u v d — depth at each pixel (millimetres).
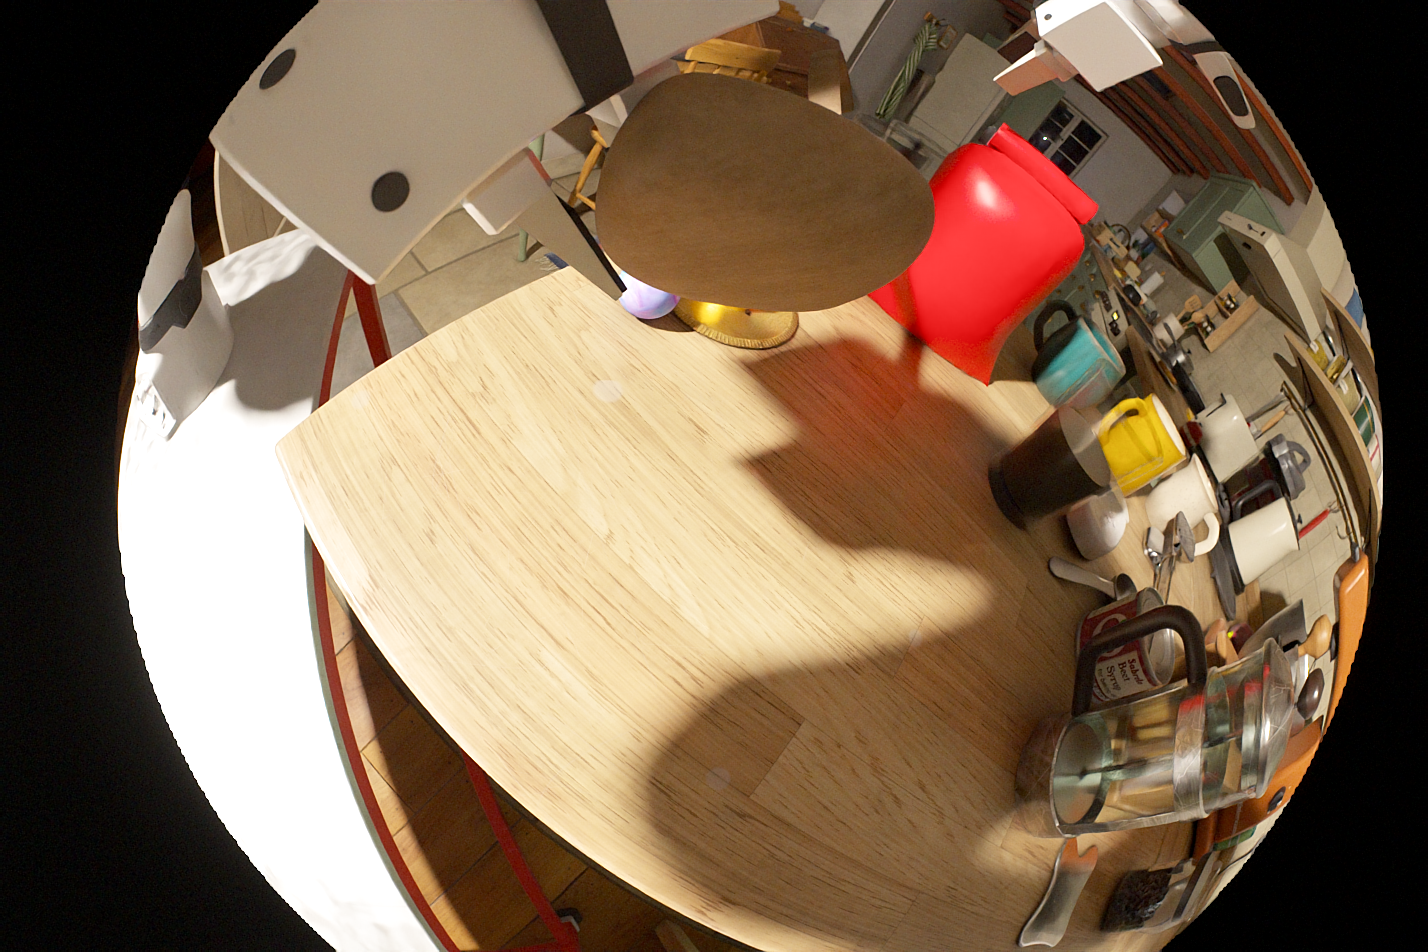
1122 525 318
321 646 215
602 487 193
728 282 93
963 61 2695
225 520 192
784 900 128
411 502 154
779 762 162
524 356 208
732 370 255
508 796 713
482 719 129
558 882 642
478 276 1332
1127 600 241
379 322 533
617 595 173
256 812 93
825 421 264
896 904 137
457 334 198
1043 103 2877
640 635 169
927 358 347
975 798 179
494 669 140
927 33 2060
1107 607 258
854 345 314
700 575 191
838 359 298
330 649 231
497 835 530
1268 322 922
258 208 587
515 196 68
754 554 205
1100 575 316
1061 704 231
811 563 214
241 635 167
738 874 130
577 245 91
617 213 70
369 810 176
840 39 1922
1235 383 1076
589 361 222
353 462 148
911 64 2287
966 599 241
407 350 182
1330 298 351
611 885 682
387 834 180
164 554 129
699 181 57
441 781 663
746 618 189
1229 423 747
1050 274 255
